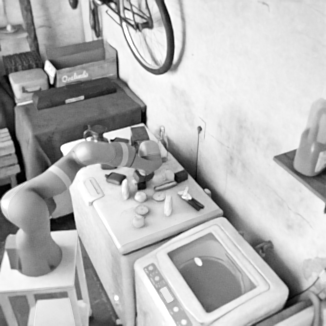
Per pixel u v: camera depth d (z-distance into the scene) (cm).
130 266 232.4
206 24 227.2
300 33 168.3
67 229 356.5
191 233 221.3
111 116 324.1
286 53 178.5
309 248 201.2
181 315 189.6
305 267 208.2
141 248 228.7
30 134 302.8
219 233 219.7
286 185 203.6
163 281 204.0
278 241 223.1
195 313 186.0
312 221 193.7
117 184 261.5
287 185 202.9
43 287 208.1
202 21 229.9
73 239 233.2
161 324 201.0
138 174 251.9
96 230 270.0
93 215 265.0
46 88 348.2
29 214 191.6
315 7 157.9
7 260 221.5
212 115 248.4
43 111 327.3
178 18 252.6
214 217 243.2
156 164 237.5
